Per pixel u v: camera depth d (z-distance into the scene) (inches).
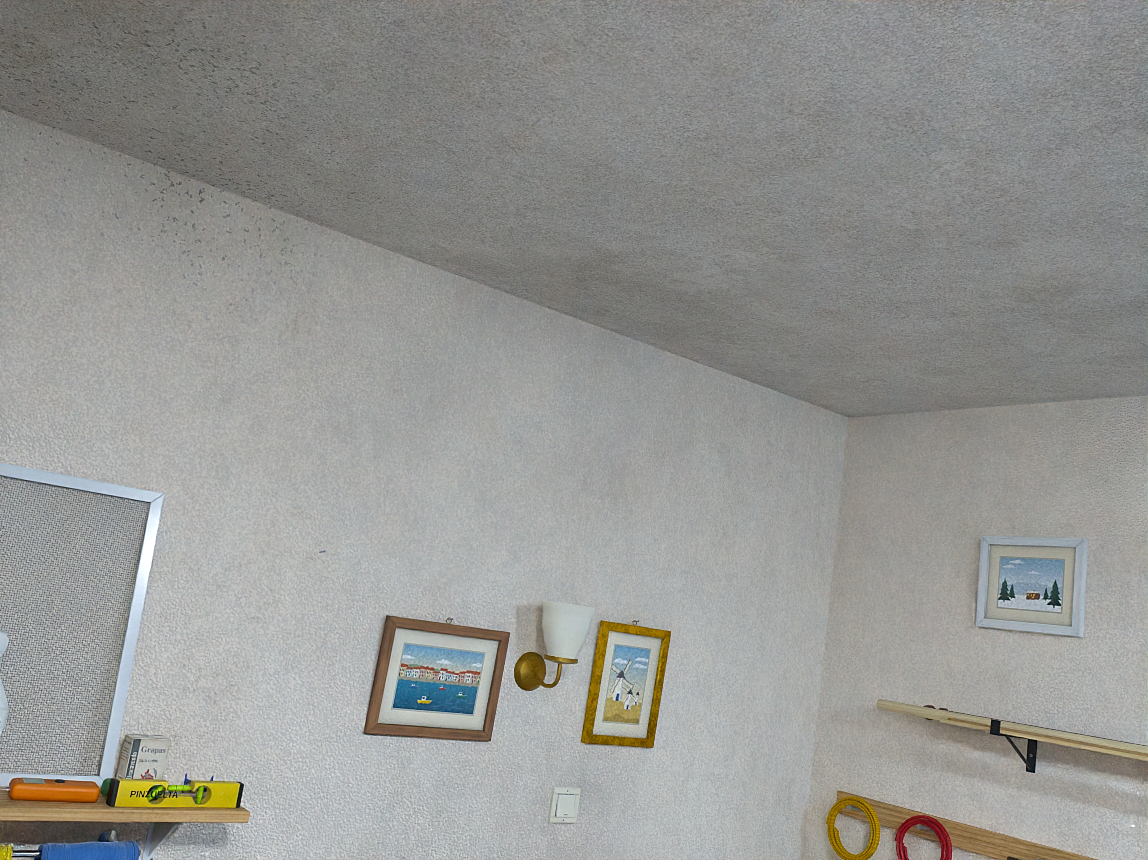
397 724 91.55
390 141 71.30
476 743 96.59
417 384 94.85
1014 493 111.42
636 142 66.05
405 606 92.98
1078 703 101.42
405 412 93.98
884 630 120.10
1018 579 108.45
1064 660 103.38
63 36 63.51
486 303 99.74
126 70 66.72
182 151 78.44
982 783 107.09
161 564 80.73
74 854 71.84
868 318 92.71
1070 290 79.42
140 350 80.62
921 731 113.68
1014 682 106.83
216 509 83.46
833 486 128.58
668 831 109.89
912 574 118.88
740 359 112.05
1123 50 49.39
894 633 118.99
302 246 88.95
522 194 76.90
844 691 122.47
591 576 105.56
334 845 87.90
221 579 83.41
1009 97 54.75
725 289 90.78
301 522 87.63
